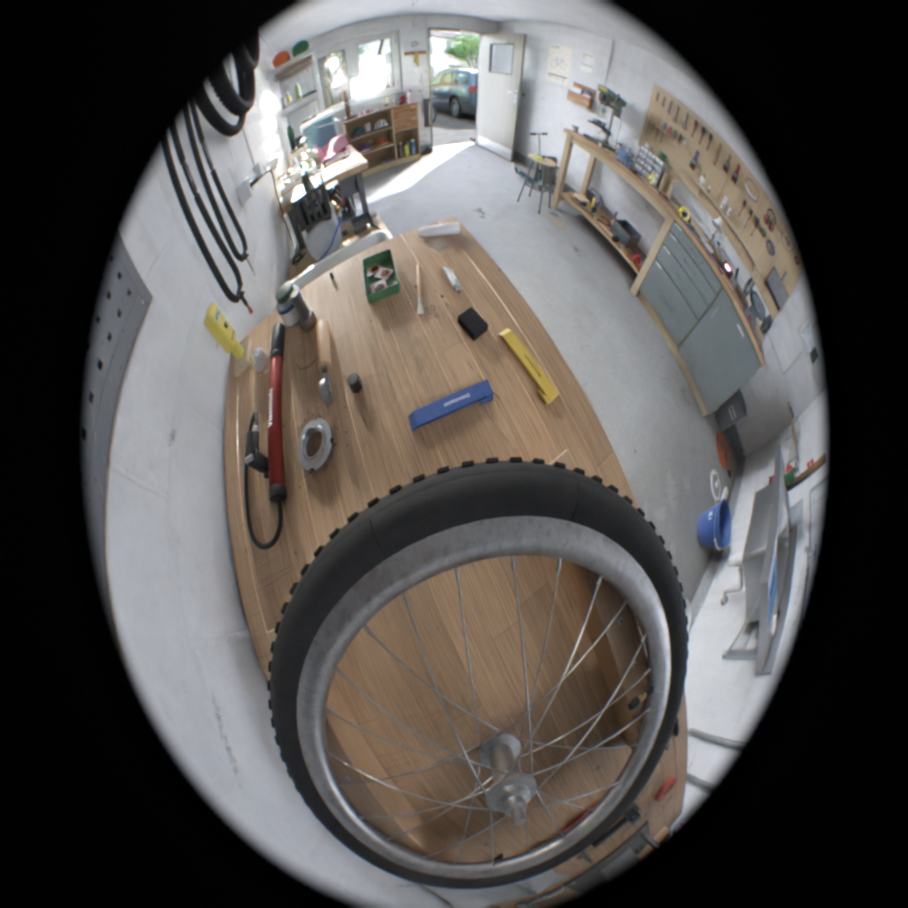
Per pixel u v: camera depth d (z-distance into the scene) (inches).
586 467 11.17
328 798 3.41
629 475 46.47
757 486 28.03
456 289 14.11
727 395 38.33
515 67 50.84
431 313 13.91
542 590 9.49
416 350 13.08
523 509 7.25
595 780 5.36
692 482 45.44
